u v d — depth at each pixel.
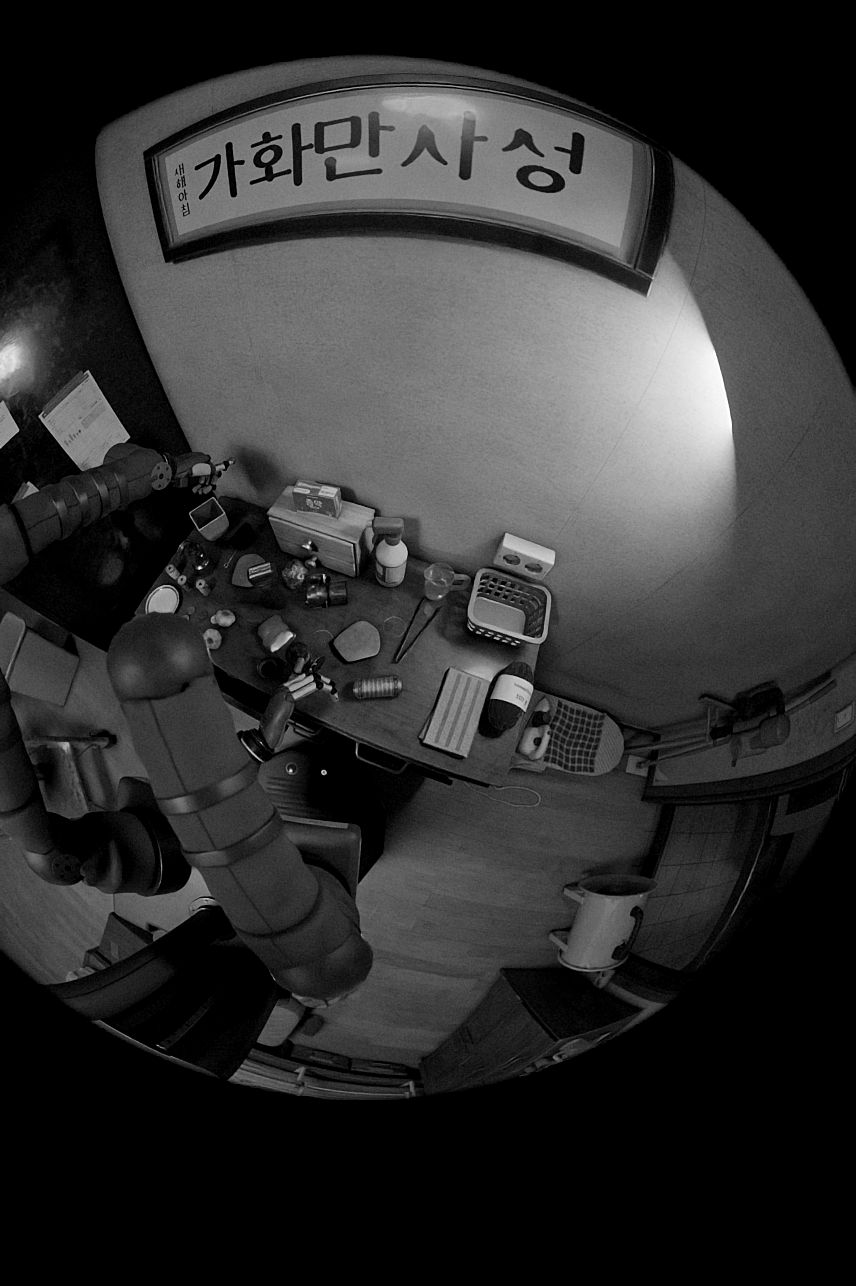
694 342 0.205
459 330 0.364
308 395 0.563
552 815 1.128
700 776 0.789
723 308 0.139
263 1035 0.383
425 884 1.018
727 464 0.288
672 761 1.017
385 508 0.758
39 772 1.055
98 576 0.684
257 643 0.748
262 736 0.507
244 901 0.170
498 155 0.130
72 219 0.182
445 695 0.667
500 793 1.211
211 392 0.635
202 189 0.221
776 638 0.412
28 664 1.122
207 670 0.254
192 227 0.286
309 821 0.442
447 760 0.610
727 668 0.603
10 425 0.340
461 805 1.198
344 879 0.360
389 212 0.236
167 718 0.206
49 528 0.289
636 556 0.529
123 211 0.240
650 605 0.607
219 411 0.682
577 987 0.432
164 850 0.337
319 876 0.319
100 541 0.662
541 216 0.182
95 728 1.330
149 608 0.782
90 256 0.289
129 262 0.355
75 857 0.217
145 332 0.520
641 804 1.070
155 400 0.661
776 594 0.352
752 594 0.401
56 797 1.086
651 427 0.334
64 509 0.305
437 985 0.704
